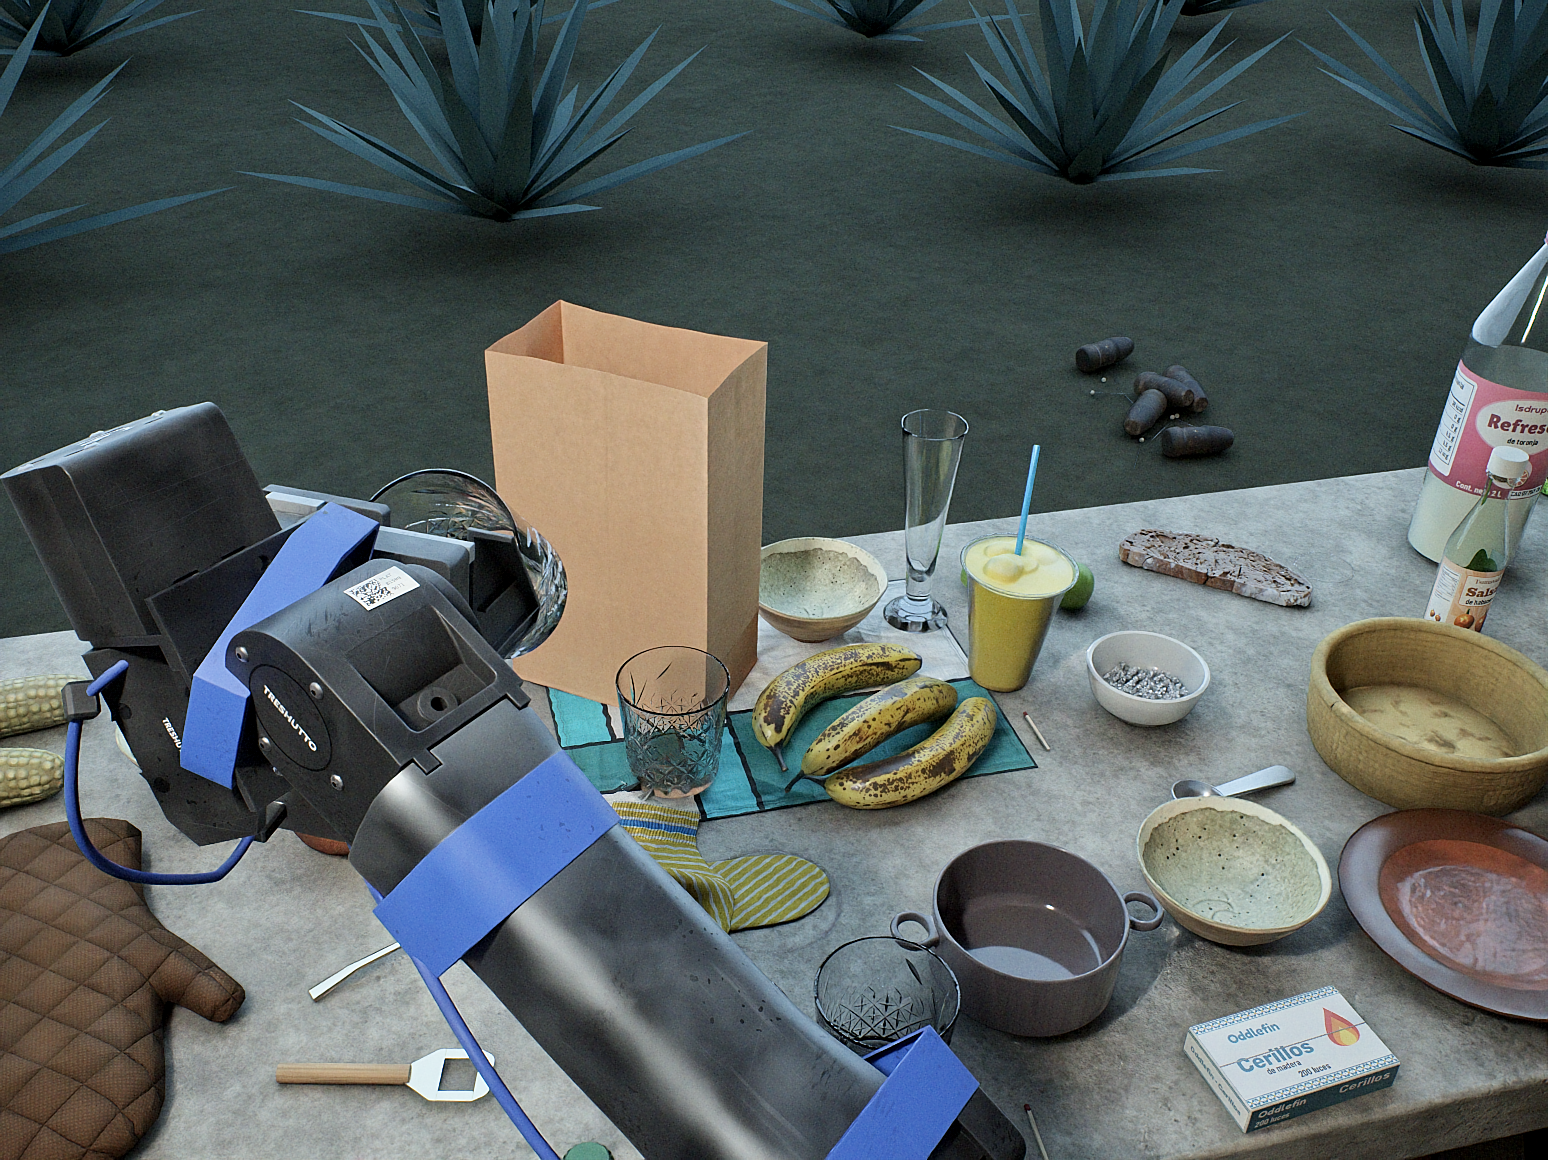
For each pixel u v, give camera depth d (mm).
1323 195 5150
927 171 5272
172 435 464
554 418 1094
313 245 4512
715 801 1124
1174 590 1388
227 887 1039
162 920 1012
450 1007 425
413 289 4249
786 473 3402
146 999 924
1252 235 4801
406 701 435
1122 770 1169
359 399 3658
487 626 621
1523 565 1441
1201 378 3887
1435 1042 954
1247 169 5375
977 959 908
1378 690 1246
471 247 4537
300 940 999
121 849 1027
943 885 975
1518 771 1092
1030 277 4452
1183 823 1058
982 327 4131
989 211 4935
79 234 4529
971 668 1253
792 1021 419
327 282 4274
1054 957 979
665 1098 398
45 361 3786
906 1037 434
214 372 3761
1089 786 1152
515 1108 415
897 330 4099
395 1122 883
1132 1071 927
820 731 1198
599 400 1073
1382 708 1226
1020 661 1224
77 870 999
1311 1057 913
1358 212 5010
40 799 1097
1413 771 1108
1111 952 966
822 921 1025
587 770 1149
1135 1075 925
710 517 1087
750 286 4337
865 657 1228
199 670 448
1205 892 1043
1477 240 4806
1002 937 992
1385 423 3693
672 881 433
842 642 1302
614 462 1093
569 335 1179
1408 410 3757
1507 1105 939
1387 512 1521
